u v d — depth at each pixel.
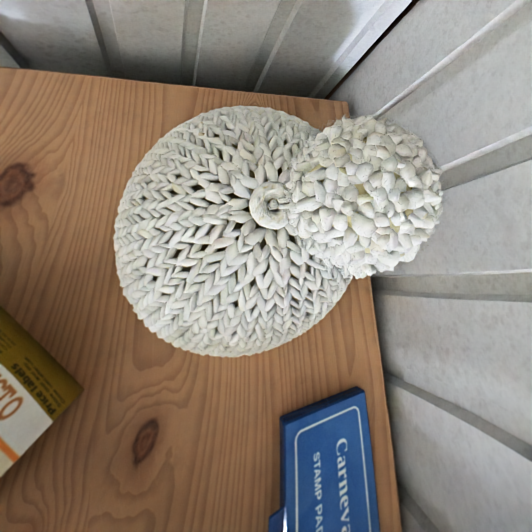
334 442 0.241
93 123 0.271
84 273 0.227
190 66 0.403
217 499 0.212
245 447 0.228
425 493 0.250
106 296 0.227
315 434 0.237
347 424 0.250
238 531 0.212
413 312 0.287
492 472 0.202
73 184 0.246
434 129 0.292
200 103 0.327
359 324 0.305
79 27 0.299
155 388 0.219
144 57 0.359
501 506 0.195
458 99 0.270
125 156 0.273
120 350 0.219
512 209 0.214
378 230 0.130
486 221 0.231
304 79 0.460
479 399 0.222
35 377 0.180
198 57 0.377
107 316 0.223
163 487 0.204
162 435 0.212
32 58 0.339
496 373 0.206
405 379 0.295
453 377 0.237
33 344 0.199
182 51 0.366
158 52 0.355
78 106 0.270
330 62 0.443
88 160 0.257
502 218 0.220
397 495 0.259
